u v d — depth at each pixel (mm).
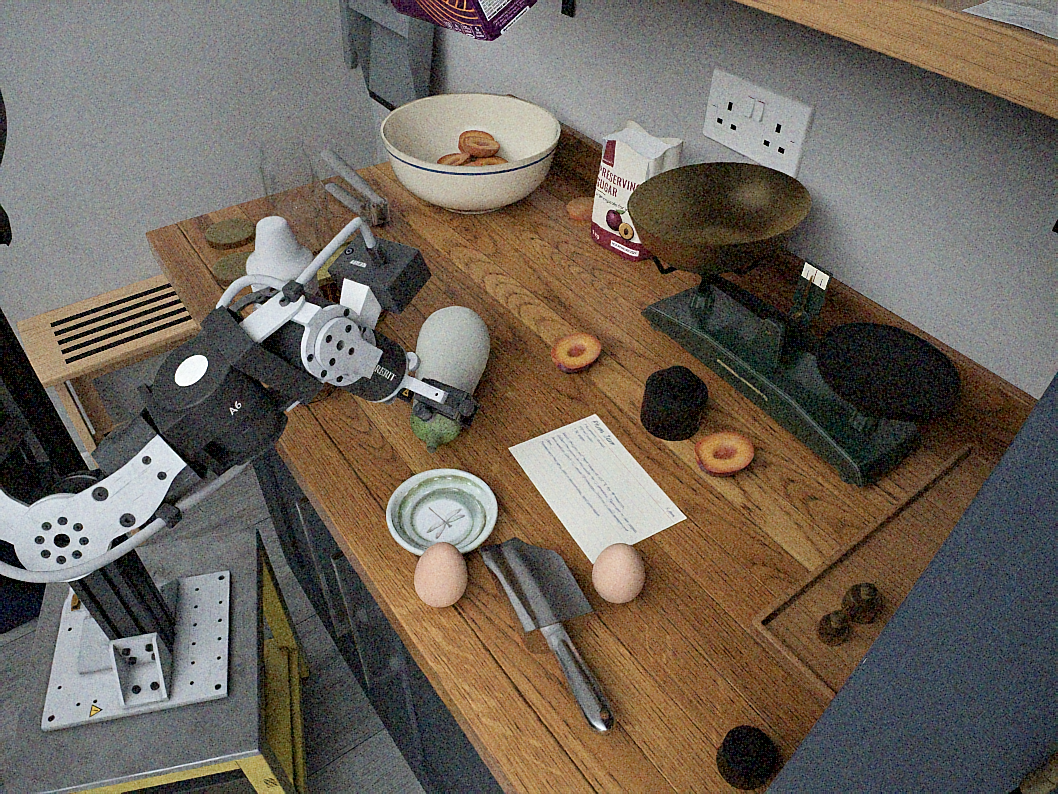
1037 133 627
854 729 208
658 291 932
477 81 1308
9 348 671
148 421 512
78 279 1509
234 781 1100
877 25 473
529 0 661
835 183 814
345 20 1464
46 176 1361
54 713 933
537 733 526
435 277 938
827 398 733
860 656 569
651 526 663
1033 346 704
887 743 199
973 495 693
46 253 1440
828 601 605
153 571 1110
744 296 787
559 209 1074
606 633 586
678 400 717
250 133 1559
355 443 726
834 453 702
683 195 825
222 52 1430
